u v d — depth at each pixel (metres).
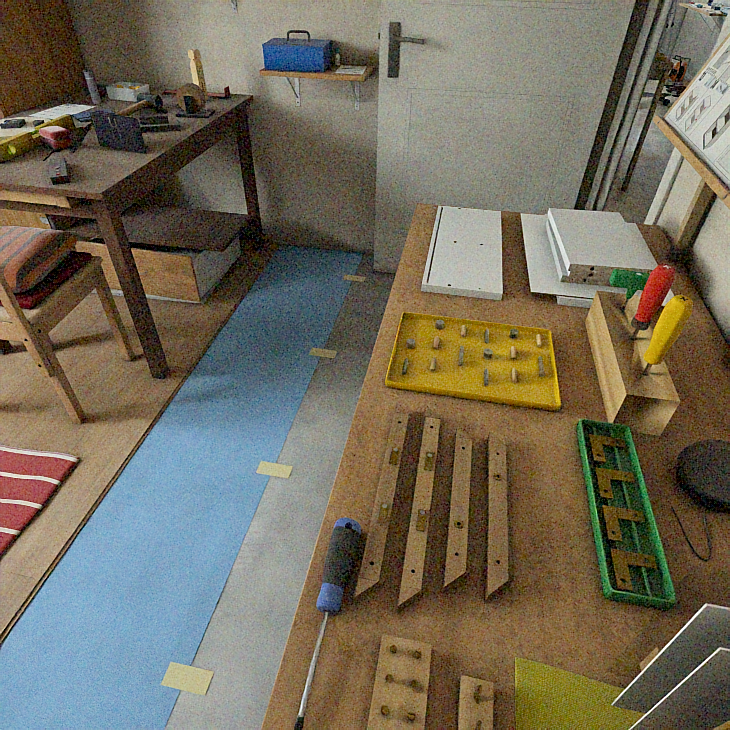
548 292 0.986
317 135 2.407
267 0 2.094
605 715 0.465
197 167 2.629
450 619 0.528
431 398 0.781
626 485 0.659
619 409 0.713
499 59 1.917
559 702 0.472
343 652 0.502
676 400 0.686
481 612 0.534
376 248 2.512
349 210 2.620
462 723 0.447
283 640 1.242
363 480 0.661
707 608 0.342
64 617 1.273
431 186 2.270
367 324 2.258
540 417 0.754
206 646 1.229
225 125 2.178
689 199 1.152
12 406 1.821
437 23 1.875
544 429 0.736
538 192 2.213
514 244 1.180
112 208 1.517
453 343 0.883
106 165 1.589
